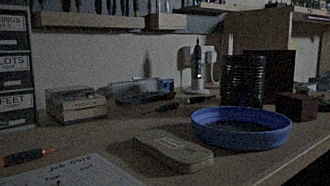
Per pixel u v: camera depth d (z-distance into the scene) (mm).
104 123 612
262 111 587
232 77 652
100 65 848
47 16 666
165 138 465
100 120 635
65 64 775
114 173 376
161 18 902
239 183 354
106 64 861
